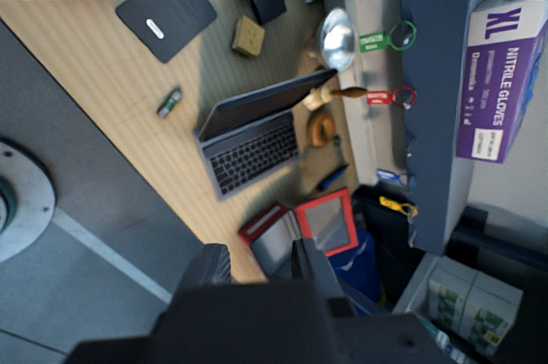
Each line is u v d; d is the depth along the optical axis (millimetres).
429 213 486
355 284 908
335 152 723
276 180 587
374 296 1140
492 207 587
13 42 785
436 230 501
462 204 585
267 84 499
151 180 396
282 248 664
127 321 1279
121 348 56
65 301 1068
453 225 577
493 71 304
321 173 703
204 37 394
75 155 962
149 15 335
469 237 665
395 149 697
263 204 579
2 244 856
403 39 283
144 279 1281
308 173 663
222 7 400
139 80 350
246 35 418
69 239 1020
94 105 323
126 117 351
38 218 903
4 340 963
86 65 308
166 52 361
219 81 429
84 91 313
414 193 482
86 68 309
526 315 765
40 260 974
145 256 1254
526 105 377
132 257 1211
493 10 270
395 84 575
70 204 992
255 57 464
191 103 407
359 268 913
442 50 298
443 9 273
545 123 418
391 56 541
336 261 817
